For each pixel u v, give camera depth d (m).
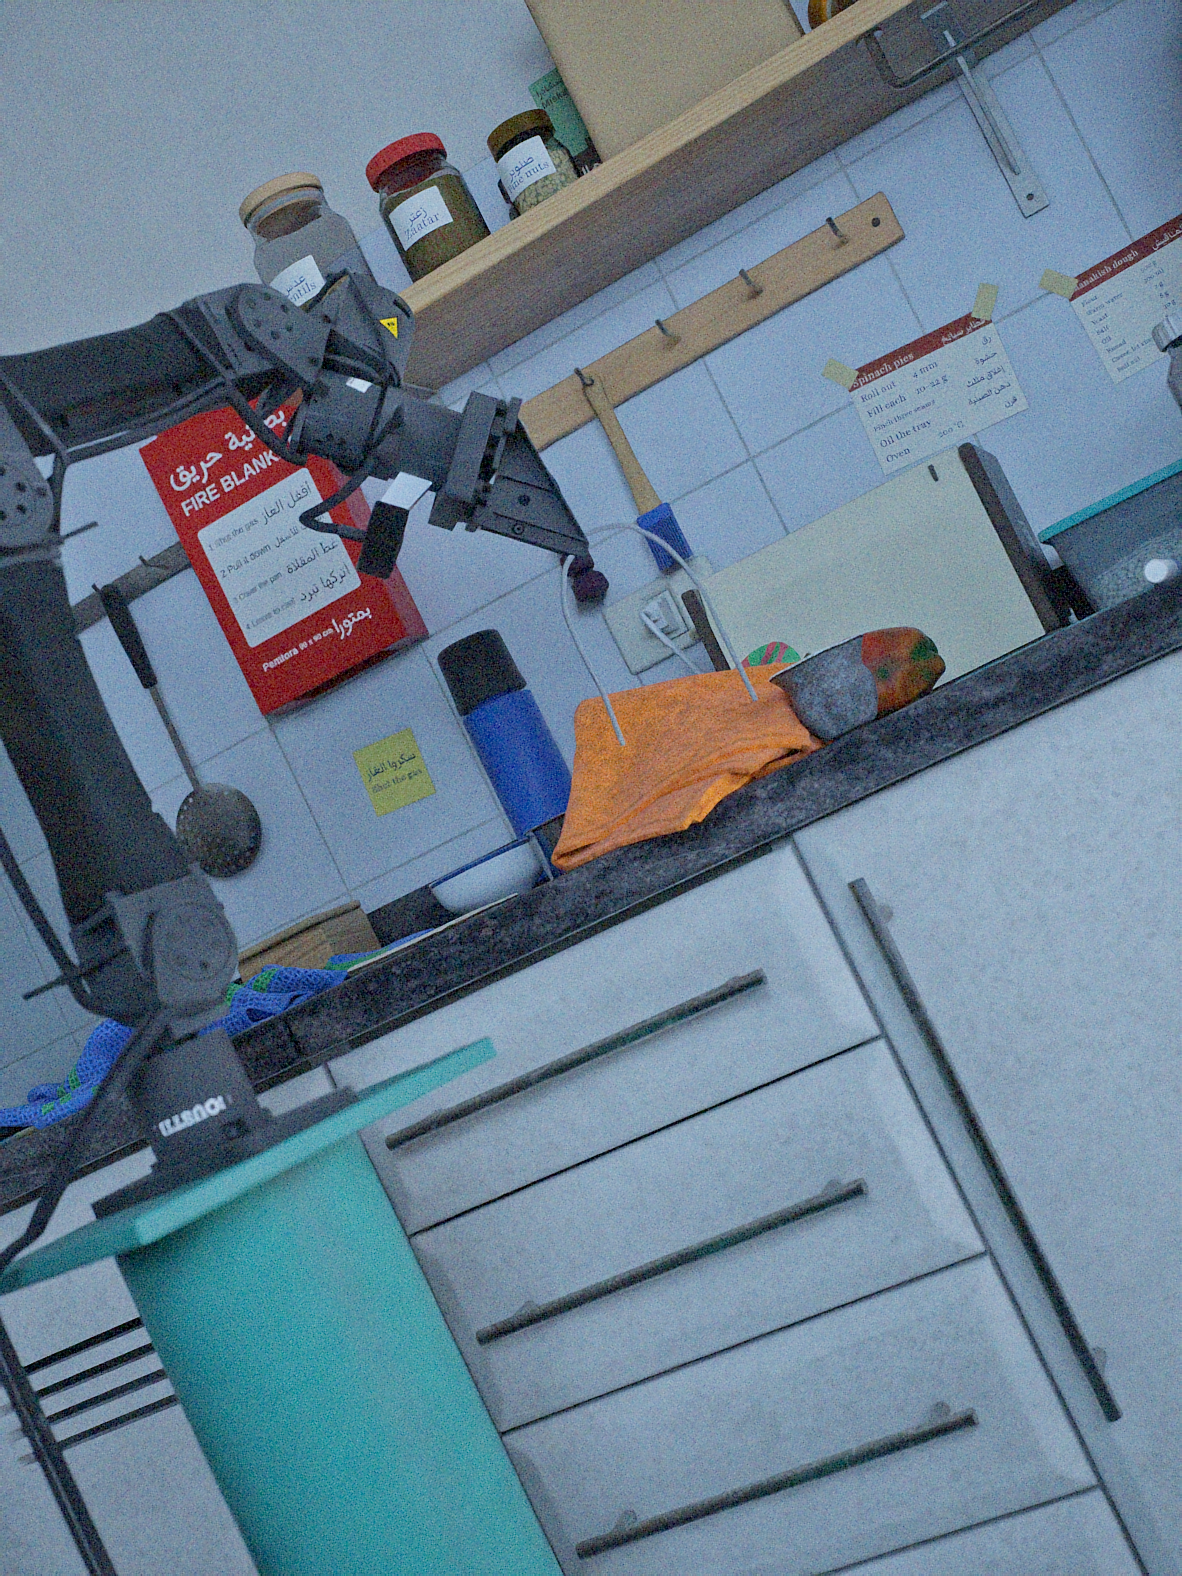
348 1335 0.955
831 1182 1.282
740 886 1.294
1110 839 1.208
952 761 1.240
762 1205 1.310
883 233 1.787
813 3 1.637
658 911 1.318
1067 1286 1.246
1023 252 1.763
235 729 2.086
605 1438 1.367
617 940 1.328
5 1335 0.930
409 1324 0.980
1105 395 1.752
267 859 2.090
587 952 1.336
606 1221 1.349
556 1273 1.366
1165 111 1.710
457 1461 0.968
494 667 1.871
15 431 1.044
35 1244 1.513
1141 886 1.204
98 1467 1.516
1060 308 1.757
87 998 1.000
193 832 2.063
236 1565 1.482
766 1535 1.334
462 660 1.870
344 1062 1.410
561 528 1.280
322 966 1.940
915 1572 1.304
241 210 1.792
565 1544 1.389
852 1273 1.294
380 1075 1.396
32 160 2.103
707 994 1.267
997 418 1.785
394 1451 0.950
